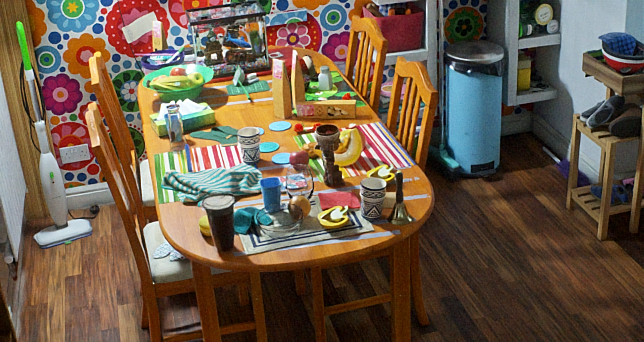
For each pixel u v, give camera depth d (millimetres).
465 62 4131
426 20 4136
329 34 4329
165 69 3658
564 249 3760
